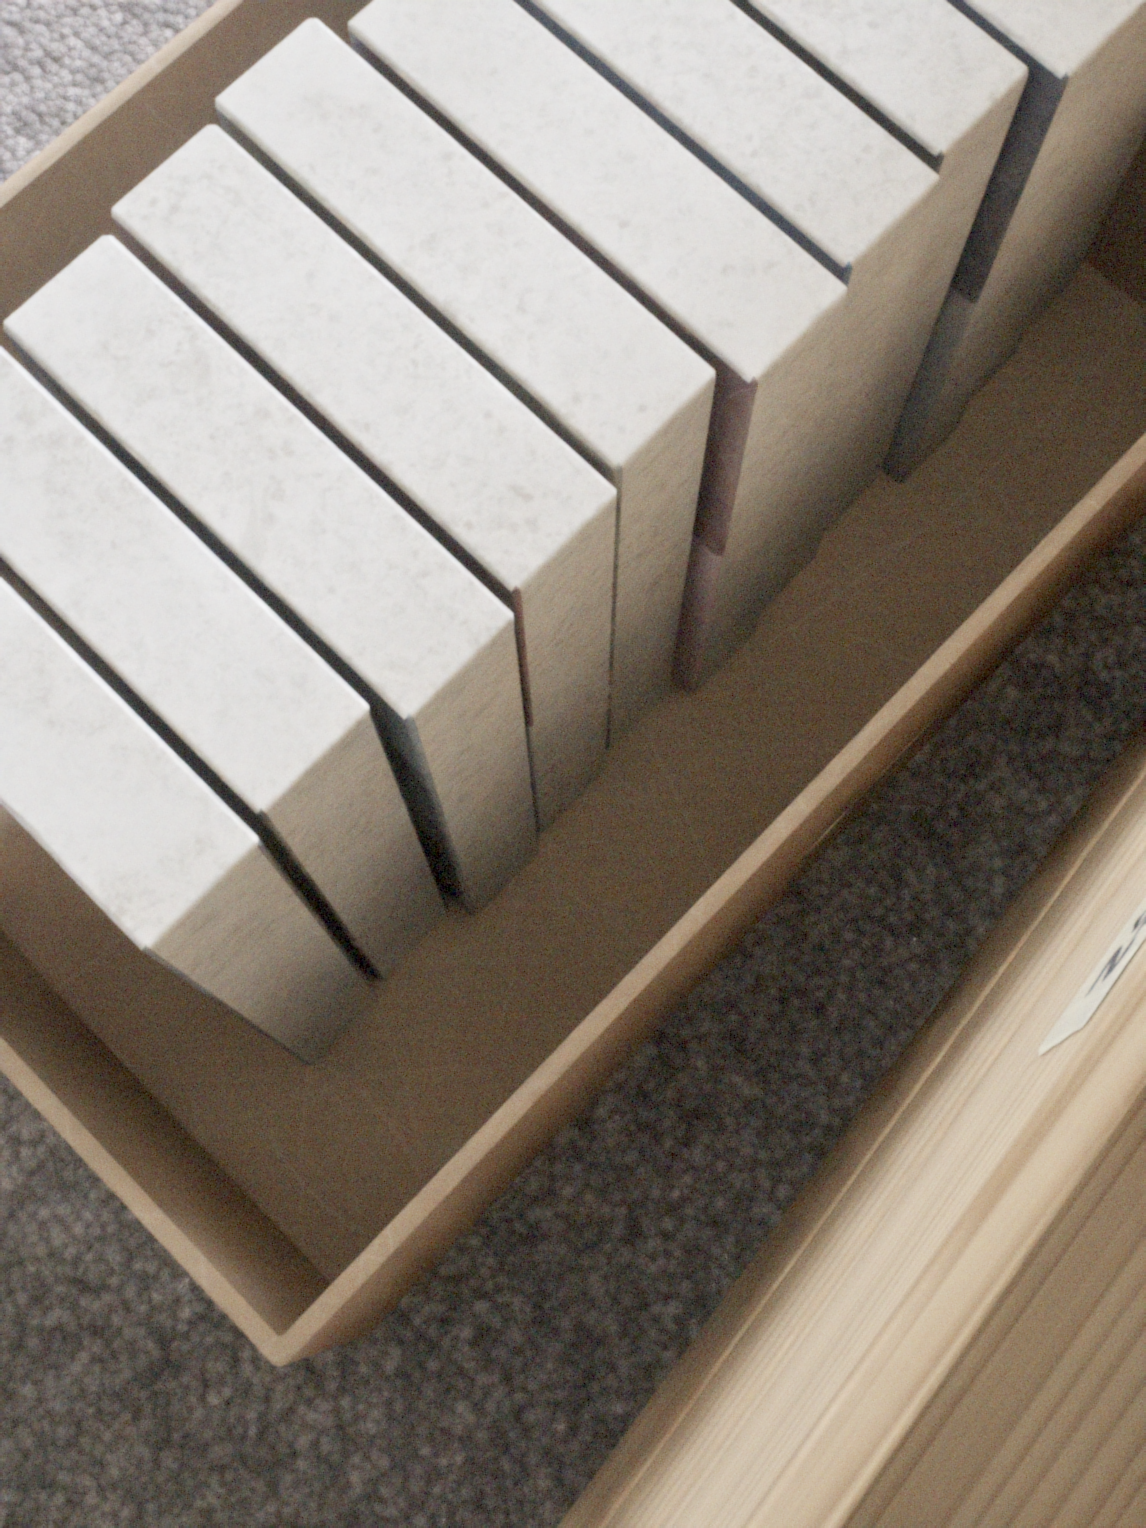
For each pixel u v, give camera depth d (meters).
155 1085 0.484
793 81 0.345
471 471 0.325
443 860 0.439
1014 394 0.536
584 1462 0.468
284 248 0.336
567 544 0.322
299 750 0.311
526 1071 0.485
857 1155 0.411
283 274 0.335
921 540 0.525
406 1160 0.479
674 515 0.378
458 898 0.482
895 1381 0.226
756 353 0.331
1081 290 0.545
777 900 0.499
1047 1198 0.232
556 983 0.491
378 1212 0.476
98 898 0.305
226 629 0.317
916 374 0.473
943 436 0.524
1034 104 0.358
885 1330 0.229
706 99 0.344
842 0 0.350
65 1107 0.354
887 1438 0.225
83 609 0.318
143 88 0.413
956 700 0.478
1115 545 0.533
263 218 0.338
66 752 0.311
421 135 0.342
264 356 0.331
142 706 0.337
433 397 0.328
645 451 0.329
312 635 0.323
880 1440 0.225
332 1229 0.475
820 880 0.507
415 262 0.335
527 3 0.353
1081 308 0.544
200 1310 0.477
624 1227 0.483
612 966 0.493
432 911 0.477
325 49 0.347
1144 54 0.394
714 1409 0.332
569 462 0.325
